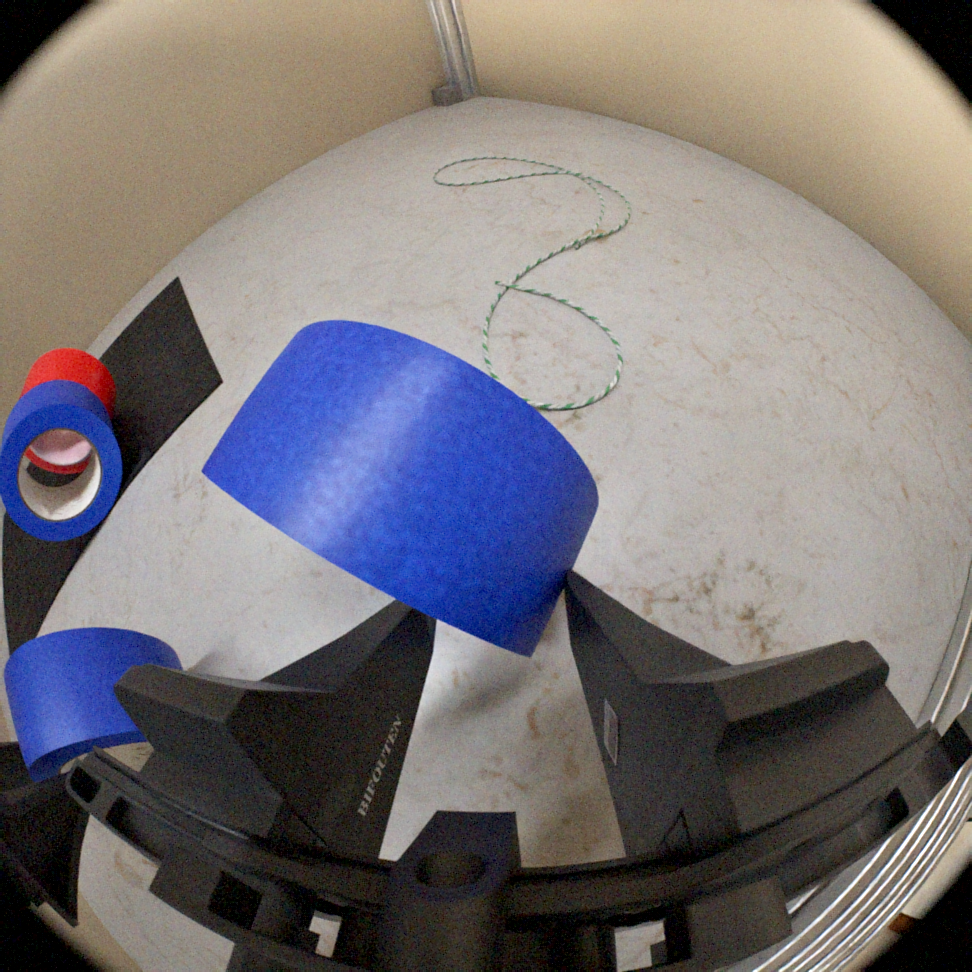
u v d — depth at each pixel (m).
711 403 0.194
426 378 0.081
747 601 0.153
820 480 0.166
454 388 0.082
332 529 0.071
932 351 0.178
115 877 0.100
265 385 0.091
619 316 0.226
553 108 0.422
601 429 0.198
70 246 0.266
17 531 0.268
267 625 0.183
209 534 0.211
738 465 0.178
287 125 0.385
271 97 0.330
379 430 0.077
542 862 0.121
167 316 0.330
